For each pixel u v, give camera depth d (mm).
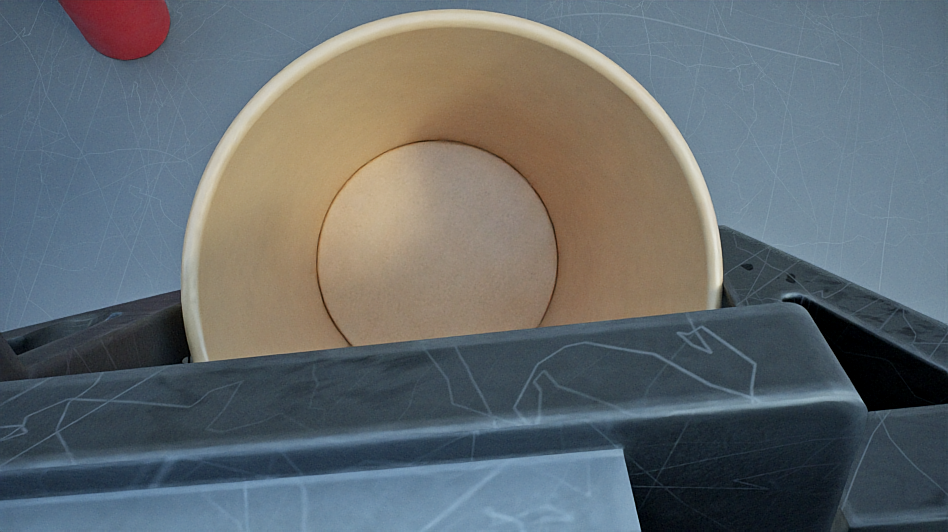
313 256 129
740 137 505
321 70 77
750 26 523
